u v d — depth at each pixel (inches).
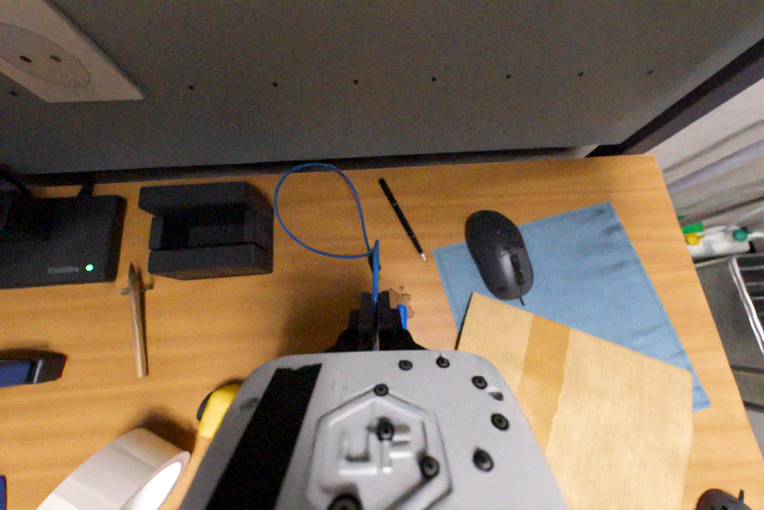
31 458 10.86
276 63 9.12
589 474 11.45
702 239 41.72
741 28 9.36
